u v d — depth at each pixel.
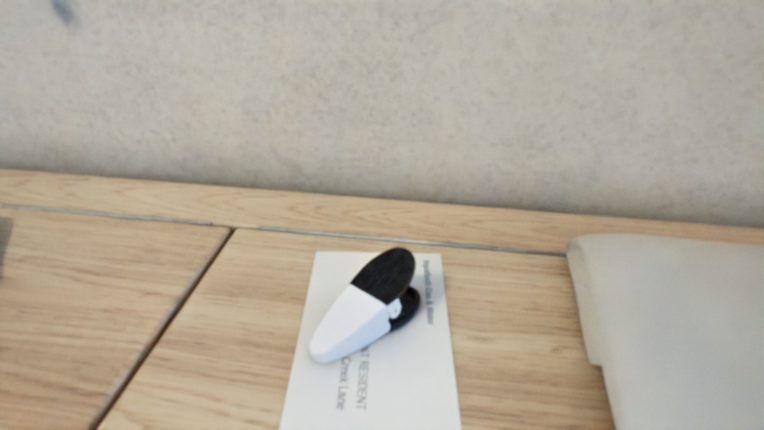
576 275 0.458
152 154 0.629
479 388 0.374
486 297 0.454
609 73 0.517
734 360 0.367
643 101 0.524
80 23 0.569
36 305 0.442
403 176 0.597
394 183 0.602
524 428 0.347
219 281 0.469
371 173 0.601
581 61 0.515
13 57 0.598
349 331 0.389
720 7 0.478
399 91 0.554
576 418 0.354
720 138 0.530
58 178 0.624
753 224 0.565
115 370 0.386
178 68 0.576
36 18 0.574
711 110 0.519
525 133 0.555
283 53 0.553
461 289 0.462
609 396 0.336
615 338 0.365
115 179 0.623
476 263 0.493
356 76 0.553
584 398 0.367
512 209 0.573
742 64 0.497
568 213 0.589
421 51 0.532
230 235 0.541
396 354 0.398
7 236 0.525
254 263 0.491
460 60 0.531
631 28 0.496
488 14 0.508
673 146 0.540
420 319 0.429
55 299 0.449
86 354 0.398
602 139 0.547
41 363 0.391
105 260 0.494
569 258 0.483
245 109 0.587
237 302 0.447
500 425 0.349
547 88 0.531
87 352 0.400
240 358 0.396
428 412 0.356
